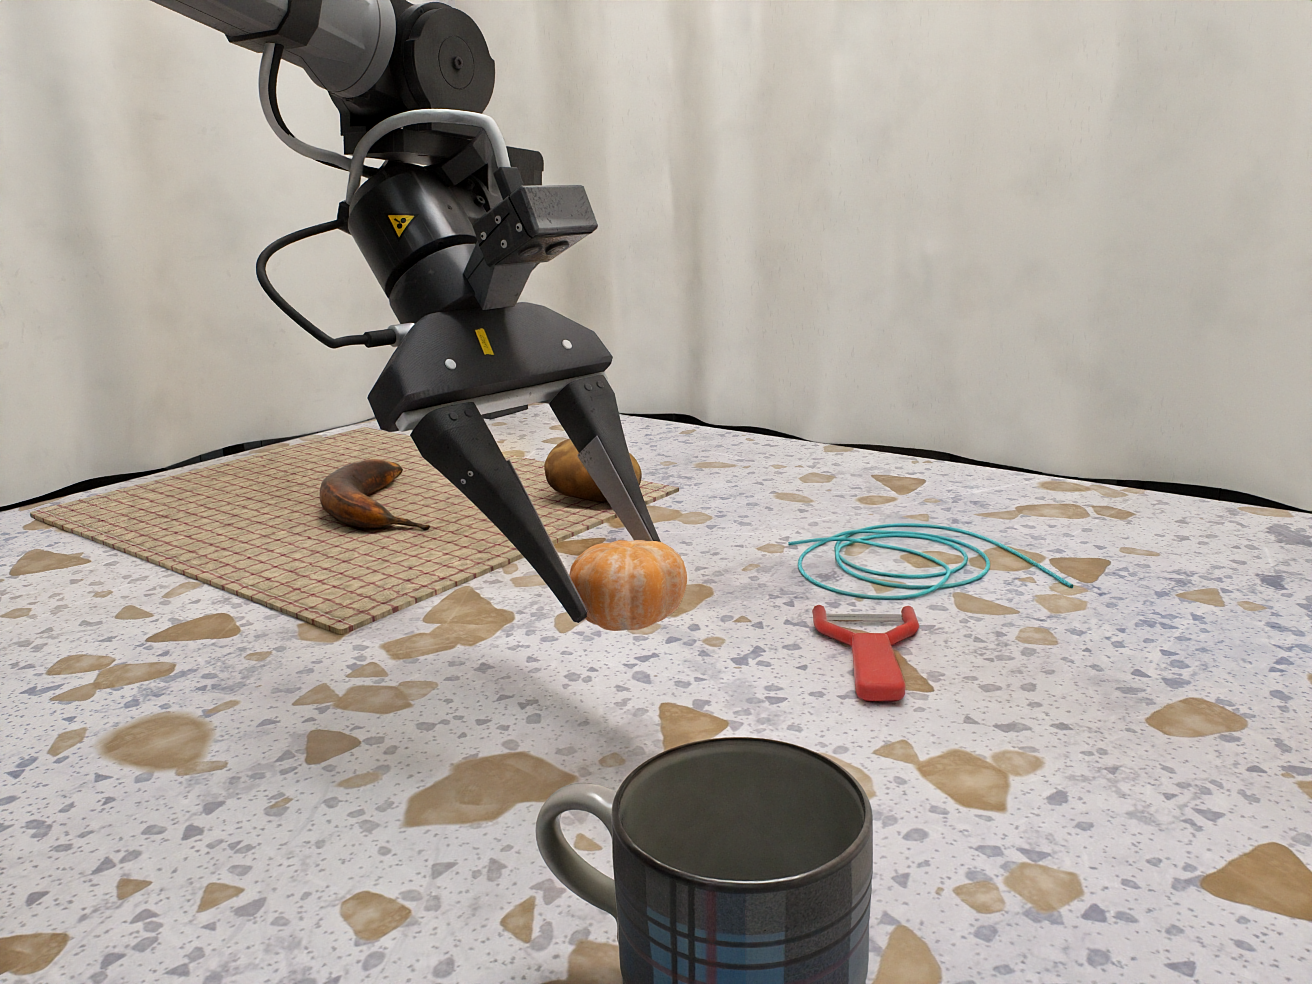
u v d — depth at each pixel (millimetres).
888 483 990
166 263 1119
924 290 1055
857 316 1091
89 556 871
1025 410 1007
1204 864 450
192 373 1162
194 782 538
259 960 414
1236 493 1687
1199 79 867
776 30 1076
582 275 1309
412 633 703
